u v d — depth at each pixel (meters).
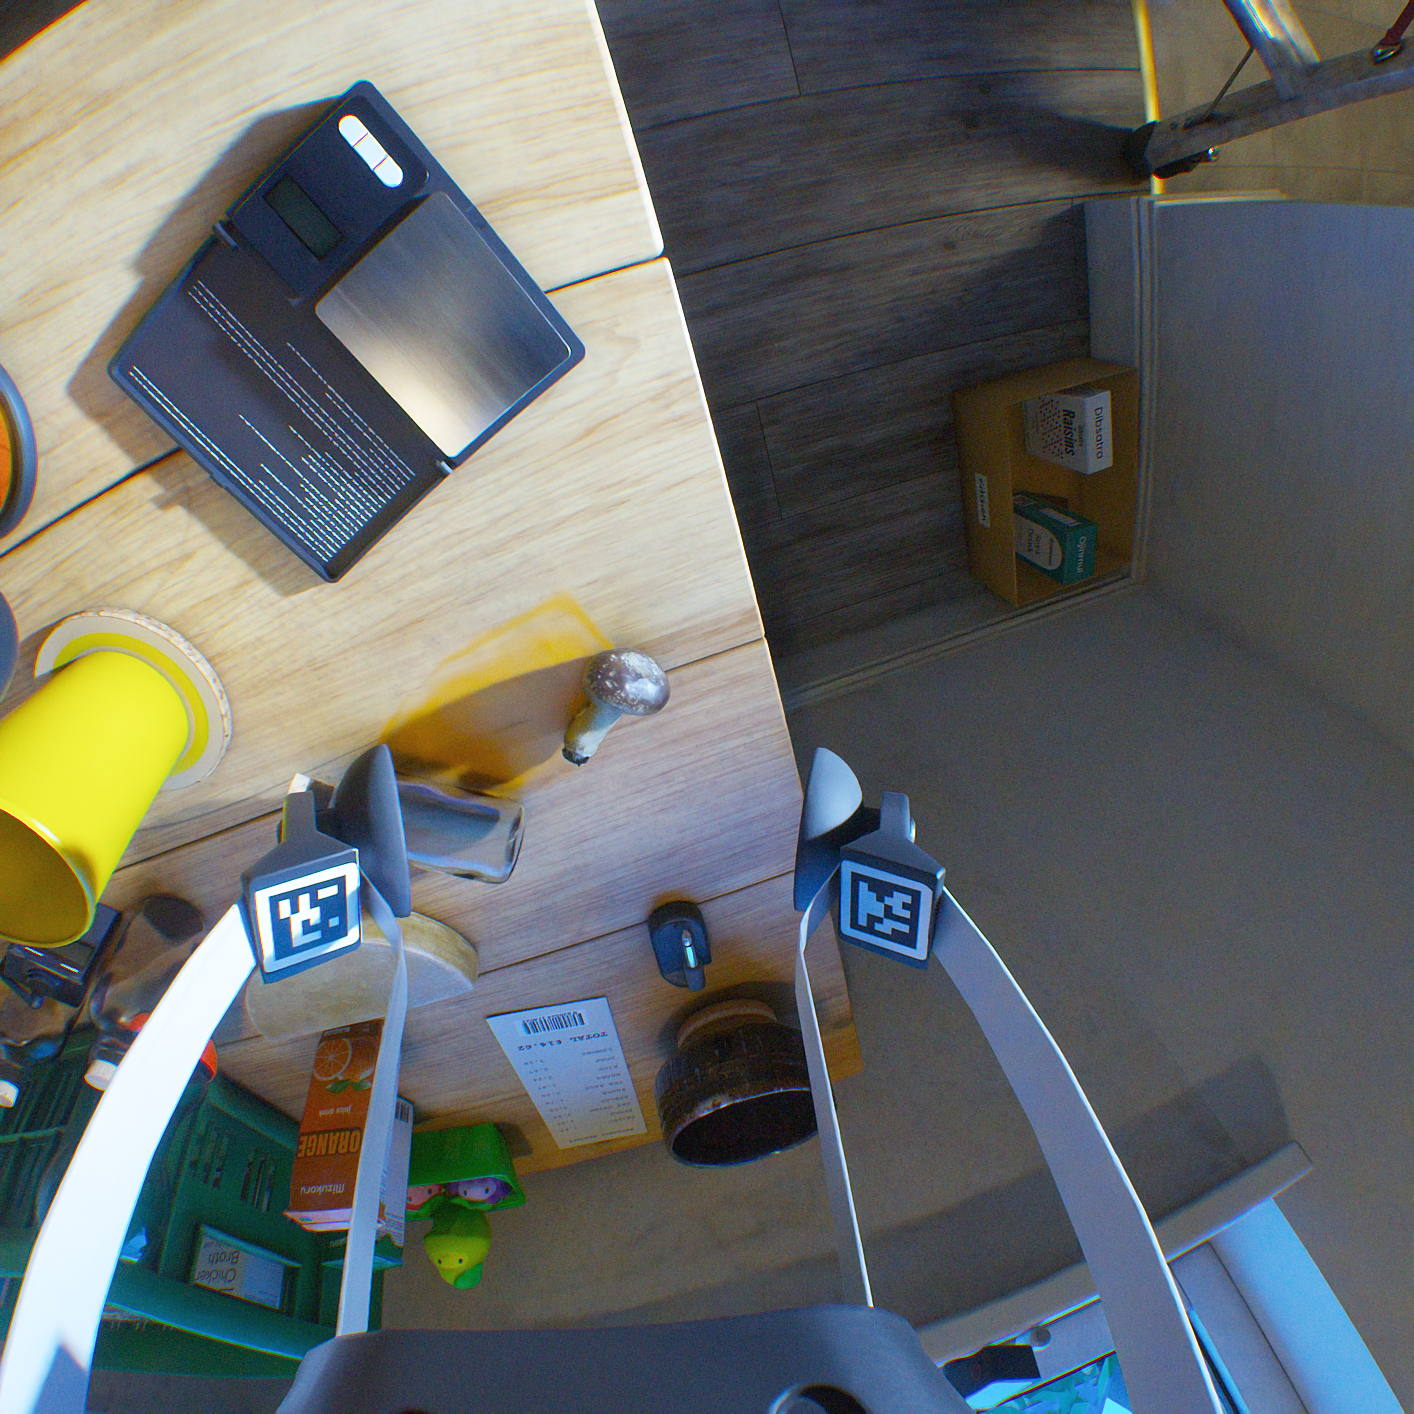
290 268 0.165
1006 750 0.865
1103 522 1.069
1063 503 1.112
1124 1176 0.054
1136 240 0.774
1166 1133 0.453
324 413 0.198
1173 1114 0.463
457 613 0.250
